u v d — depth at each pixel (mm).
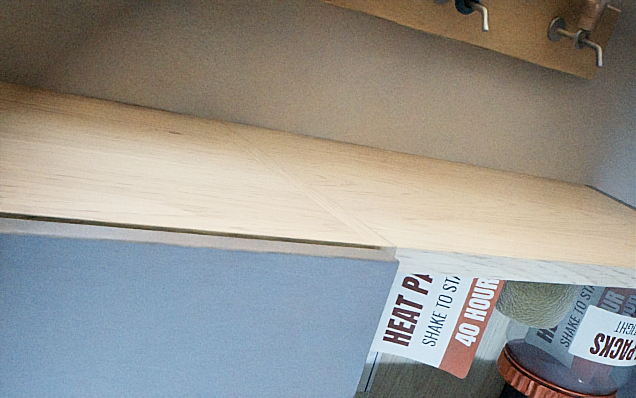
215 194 527
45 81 631
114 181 490
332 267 499
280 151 683
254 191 559
